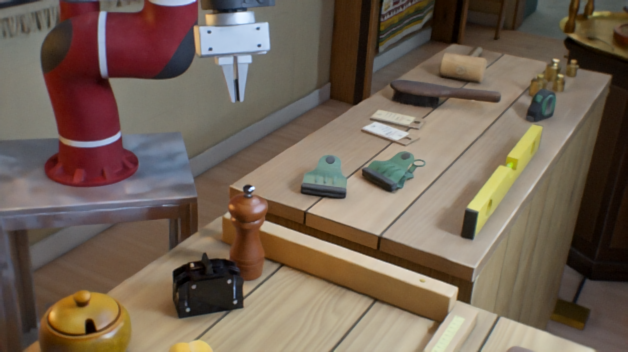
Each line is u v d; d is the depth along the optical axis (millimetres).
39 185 1654
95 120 1637
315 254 1167
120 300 1100
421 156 1520
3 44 2225
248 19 1062
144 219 1645
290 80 3806
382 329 1074
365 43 3991
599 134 2521
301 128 3823
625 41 2502
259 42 1077
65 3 1547
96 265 2621
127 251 2711
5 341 1690
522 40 5553
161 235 2822
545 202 1616
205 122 3247
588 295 2623
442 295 1075
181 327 1053
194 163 3231
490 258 1244
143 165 1771
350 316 1096
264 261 1215
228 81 1090
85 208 1596
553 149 1589
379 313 1107
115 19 1501
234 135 3461
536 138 1527
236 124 3470
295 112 3915
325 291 1149
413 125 1650
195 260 1206
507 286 1472
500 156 1542
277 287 1152
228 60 1080
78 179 1660
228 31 1062
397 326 1082
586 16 2798
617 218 2559
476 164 1500
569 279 2708
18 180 1669
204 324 1061
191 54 1551
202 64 3116
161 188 1673
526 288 1712
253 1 1052
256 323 1070
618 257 2632
